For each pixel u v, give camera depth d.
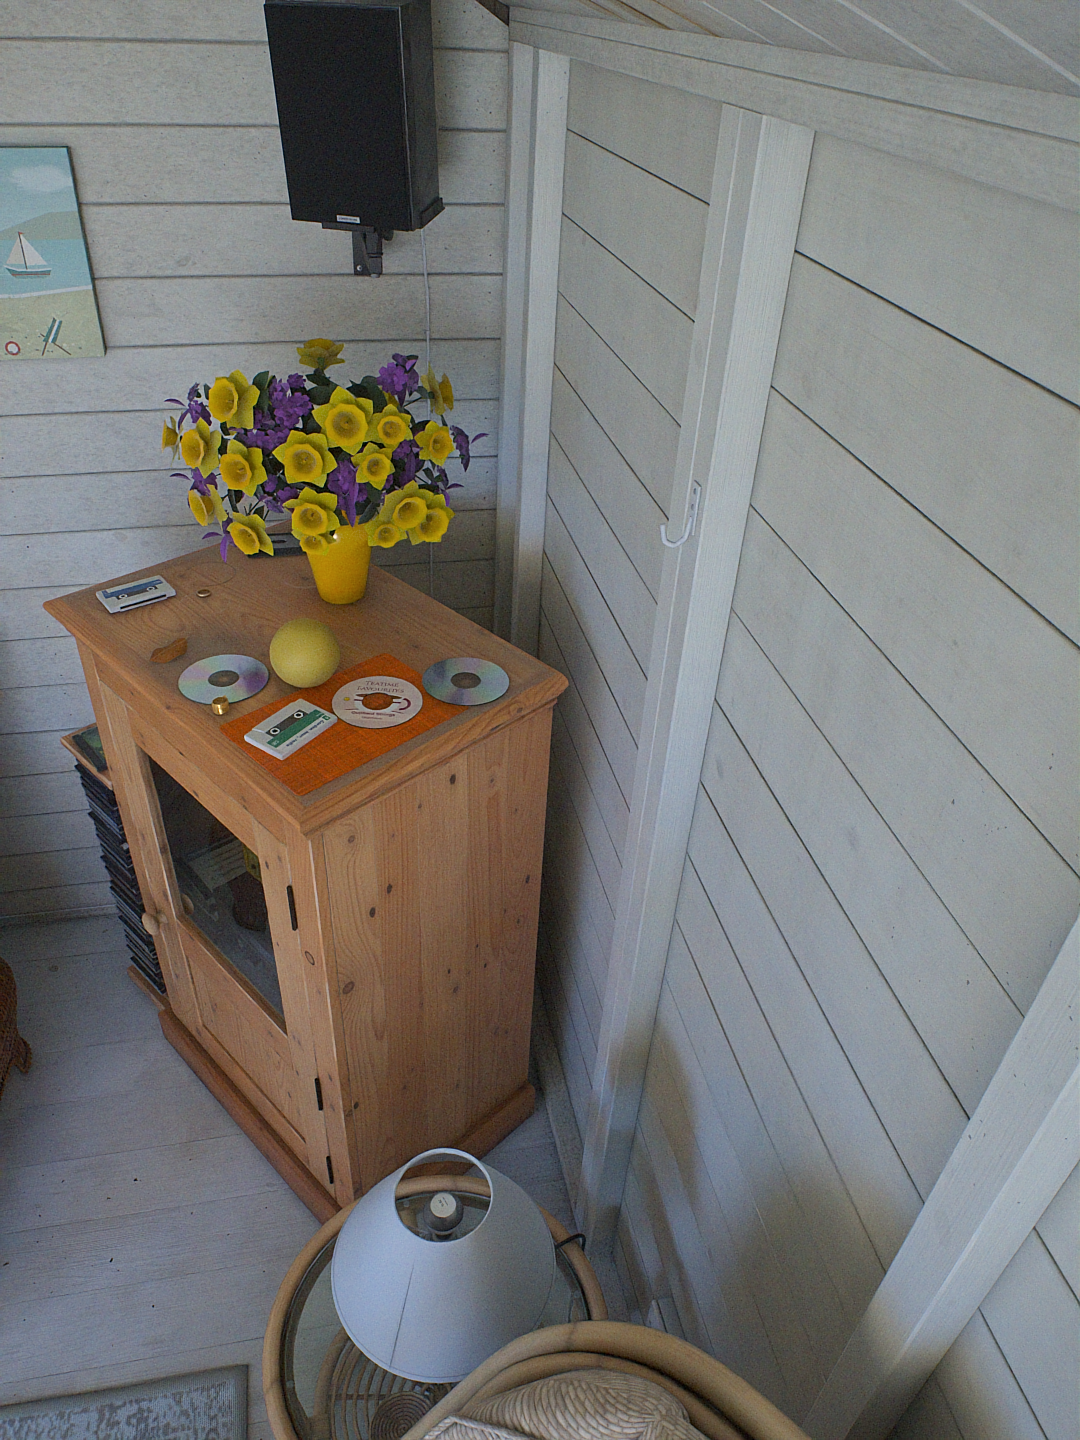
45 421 1.726
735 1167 1.146
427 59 1.344
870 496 0.745
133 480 1.819
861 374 0.741
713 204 0.860
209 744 1.265
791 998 0.959
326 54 1.283
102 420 1.746
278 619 1.504
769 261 0.820
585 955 1.792
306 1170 1.831
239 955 1.750
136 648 1.424
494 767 1.430
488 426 1.903
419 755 1.265
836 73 0.650
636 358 1.232
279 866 1.323
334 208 1.415
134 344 1.686
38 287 1.587
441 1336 1.067
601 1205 1.685
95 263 1.601
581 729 1.674
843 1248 0.894
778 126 0.761
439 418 1.874
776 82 0.730
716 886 1.128
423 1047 1.644
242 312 1.693
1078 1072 0.516
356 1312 1.104
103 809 1.898
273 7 1.263
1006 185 0.506
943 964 0.706
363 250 1.612
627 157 1.195
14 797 2.161
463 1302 1.064
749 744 1.006
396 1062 1.604
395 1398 1.376
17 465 1.759
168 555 1.917
